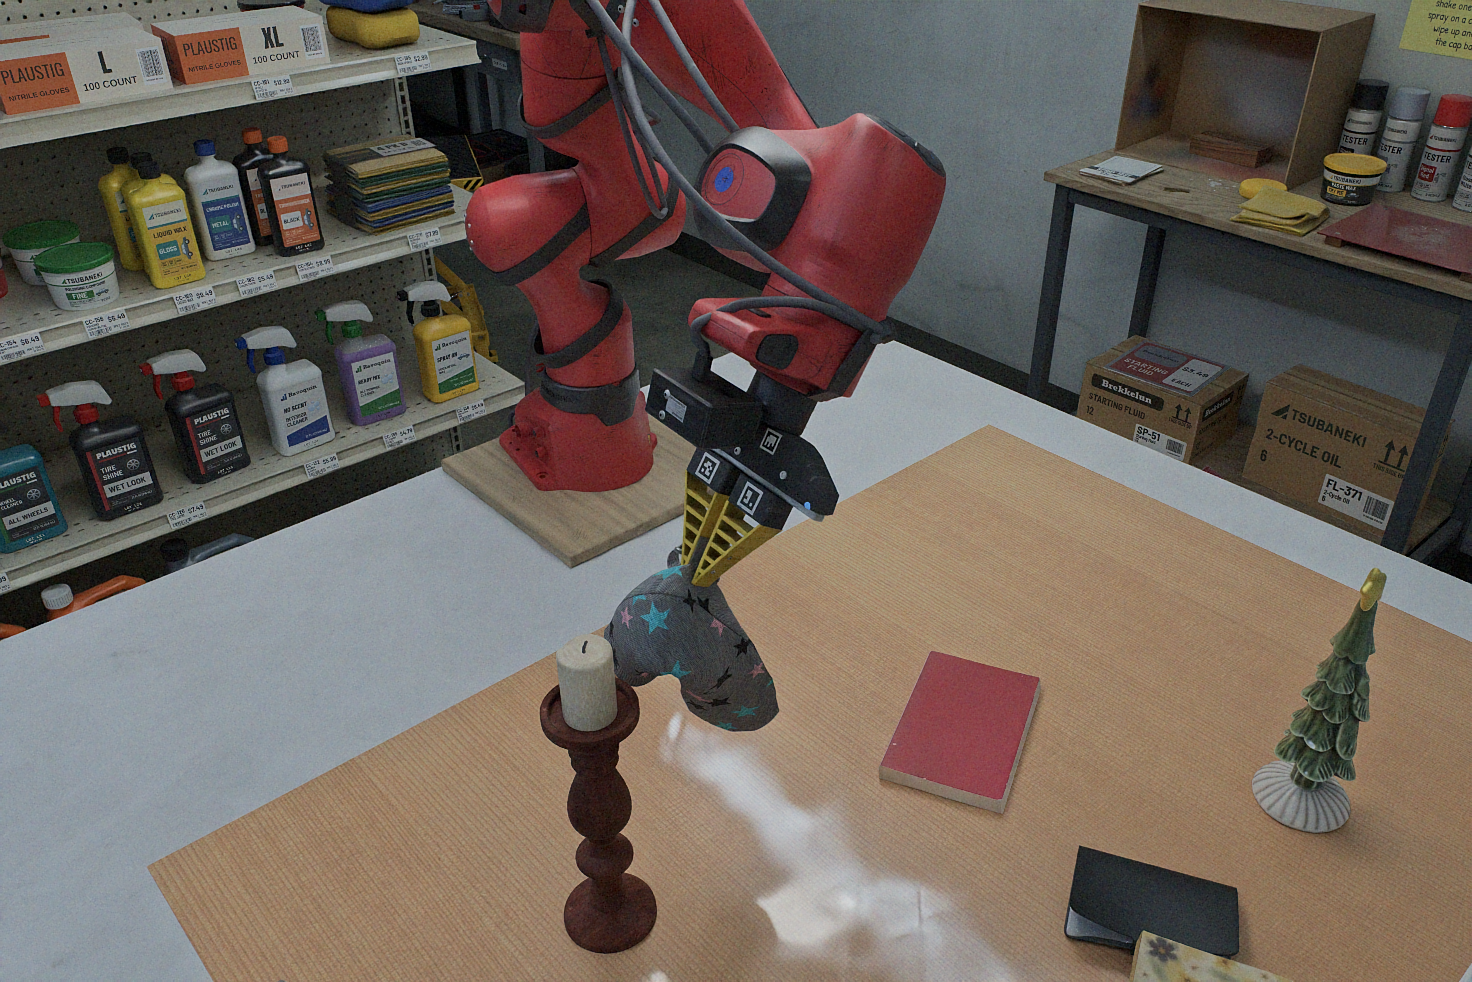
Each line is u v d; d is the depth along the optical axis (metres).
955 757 1.098
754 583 1.353
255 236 2.115
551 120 1.229
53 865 1.019
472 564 1.389
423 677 1.221
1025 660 1.237
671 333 3.960
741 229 0.807
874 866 1.012
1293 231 2.232
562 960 0.935
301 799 1.080
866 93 3.553
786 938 0.951
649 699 1.190
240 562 1.395
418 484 1.539
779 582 1.354
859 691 1.198
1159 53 2.646
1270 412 2.633
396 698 1.195
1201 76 2.712
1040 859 1.017
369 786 1.093
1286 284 2.785
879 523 1.455
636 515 1.442
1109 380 2.842
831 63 3.616
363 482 2.770
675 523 1.459
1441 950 0.938
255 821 1.058
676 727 1.156
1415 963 0.929
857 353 0.787
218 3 2.153
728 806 1.070
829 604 1.319
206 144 1.980
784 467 0.803
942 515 1.469
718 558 0.836
